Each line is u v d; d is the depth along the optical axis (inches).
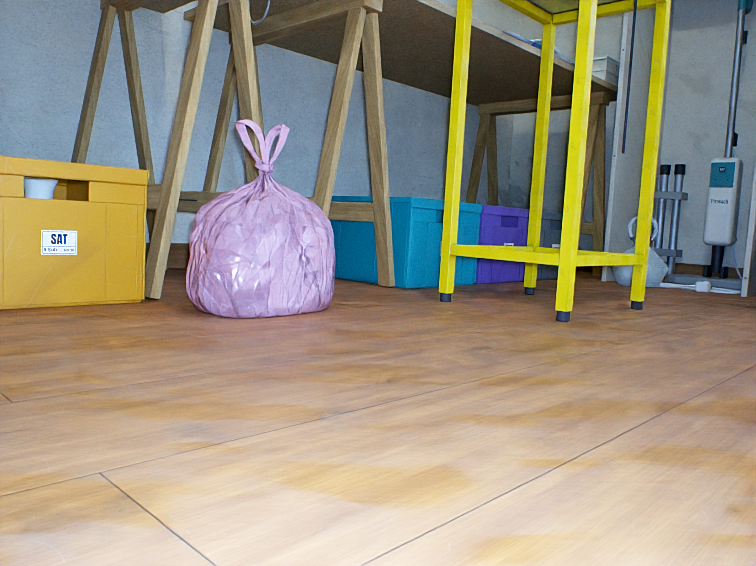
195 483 15.67
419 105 102.65
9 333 32.11
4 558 11.77
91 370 25.85
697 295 77.57
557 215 87.84
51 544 12.39
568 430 21.59
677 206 99.56
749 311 62.61
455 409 23.36
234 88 72.72
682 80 100.14
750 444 21.05
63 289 41.24
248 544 12.90
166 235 46.86
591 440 20.66
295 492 15.50
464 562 12.68
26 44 60.33
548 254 48.65
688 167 99.97
